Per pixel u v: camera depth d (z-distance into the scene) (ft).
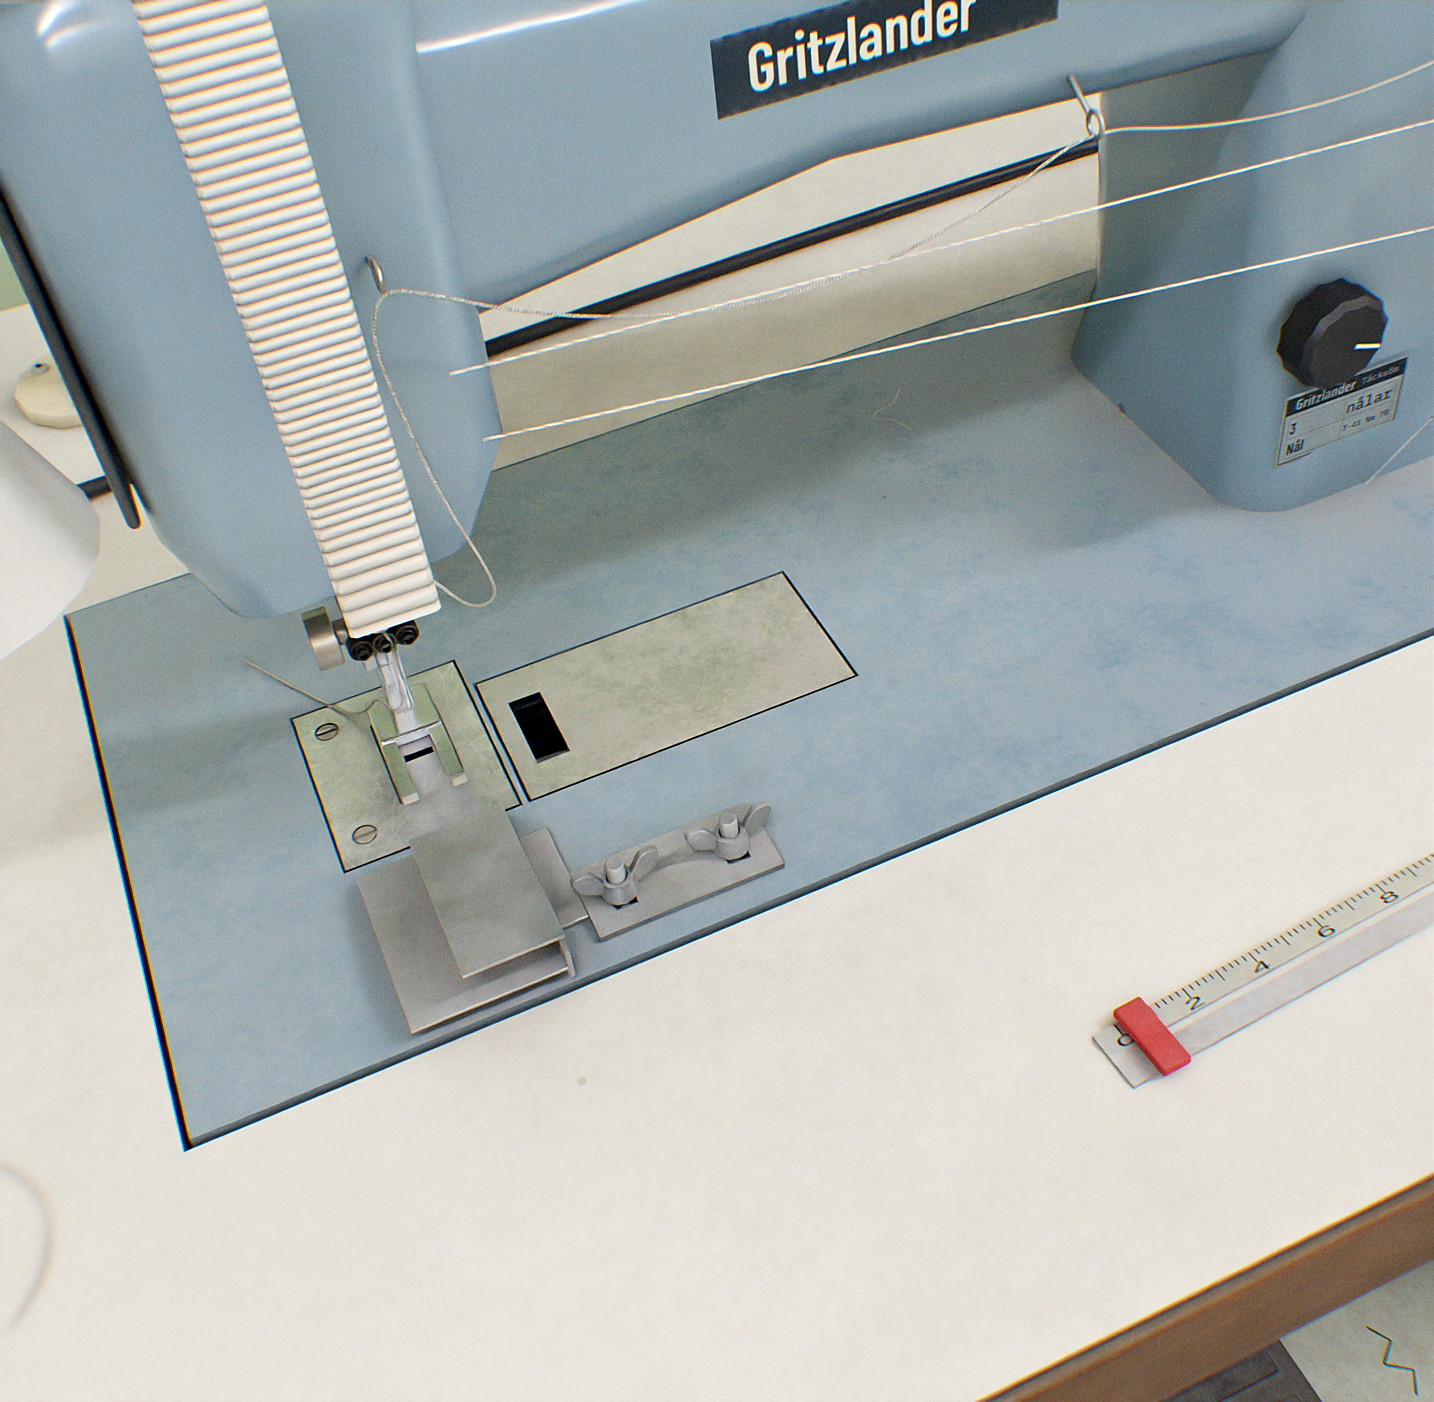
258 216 0.959
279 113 0.929
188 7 0.879
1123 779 1.510
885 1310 1.191
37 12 1.005
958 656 1.632
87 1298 1.252
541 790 1.560
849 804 1.514
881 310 2.064
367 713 1.634
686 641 1.681
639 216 1.257
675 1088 1.331
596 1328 1.201
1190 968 1.365
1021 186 2.238
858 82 1.268
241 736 1.645
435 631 1.726
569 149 1.195
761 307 2.093
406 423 1.214
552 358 2.056
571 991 1.415
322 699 1.671
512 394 2.011
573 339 2.081
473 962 1.353
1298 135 1.468
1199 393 1.747
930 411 1.908
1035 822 1.485
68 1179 1.323
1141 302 1.793
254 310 0.993
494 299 1.255
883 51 1.254
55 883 1.539
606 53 1.164
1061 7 1.295
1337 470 1.732
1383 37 1.409
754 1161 1.281
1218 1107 1.277
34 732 1.680
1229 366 1.680
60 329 1.164
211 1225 1.284
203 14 0.884
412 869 1.481
